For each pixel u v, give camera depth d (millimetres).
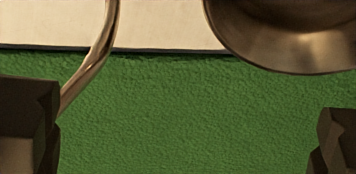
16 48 343
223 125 397
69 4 325
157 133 397
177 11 333
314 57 224
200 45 351
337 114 92
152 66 354
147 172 425
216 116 390
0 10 324
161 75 360
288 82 372
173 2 329
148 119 387
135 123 389
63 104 150
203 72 361
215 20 204
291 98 383
